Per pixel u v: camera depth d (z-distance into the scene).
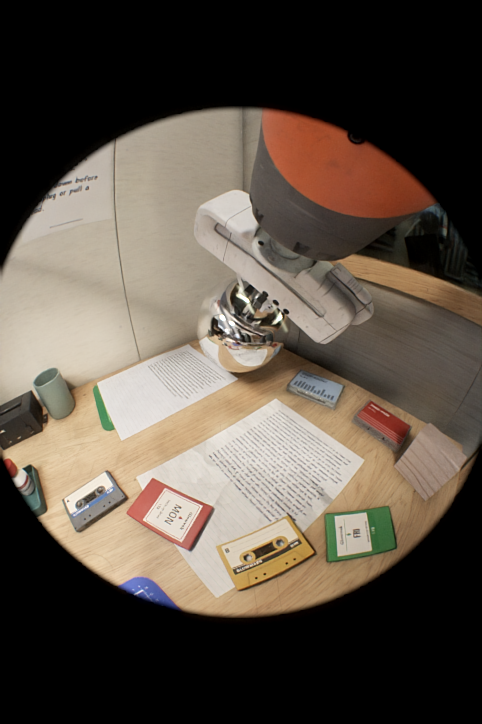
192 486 0.279
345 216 0.090
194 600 0.141
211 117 0.343
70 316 0.397
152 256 0.474
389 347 0.412
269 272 0.207
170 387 0.466
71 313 0.397
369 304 0.171
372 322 0.425
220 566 0.182
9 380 0.324
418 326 0.343
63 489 0.238
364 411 0.373
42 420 0.350
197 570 0.176
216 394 0.452
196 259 0.557
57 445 0.309
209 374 0.510
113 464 0.298
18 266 0.263
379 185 0.061
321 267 0.180
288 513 0.243
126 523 0.218
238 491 0.274
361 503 0.240
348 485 0.269
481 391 0.253
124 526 0.214
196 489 0.275
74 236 0.328
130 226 0.403
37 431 0.319
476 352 0.250
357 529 0.201
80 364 0.456
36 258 0.288
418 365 0.367
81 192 0.283
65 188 0.253
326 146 0.055
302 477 0.289
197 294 0.610
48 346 0.381
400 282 0.334
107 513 0.223
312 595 0.142
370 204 0.075
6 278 0.252
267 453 0.329
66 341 0.411
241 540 0.206
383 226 0.092
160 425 0.378
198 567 0.180
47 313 0.354
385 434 0.321
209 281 0.617
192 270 0.565
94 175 0.279
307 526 0.224
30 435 0.308
